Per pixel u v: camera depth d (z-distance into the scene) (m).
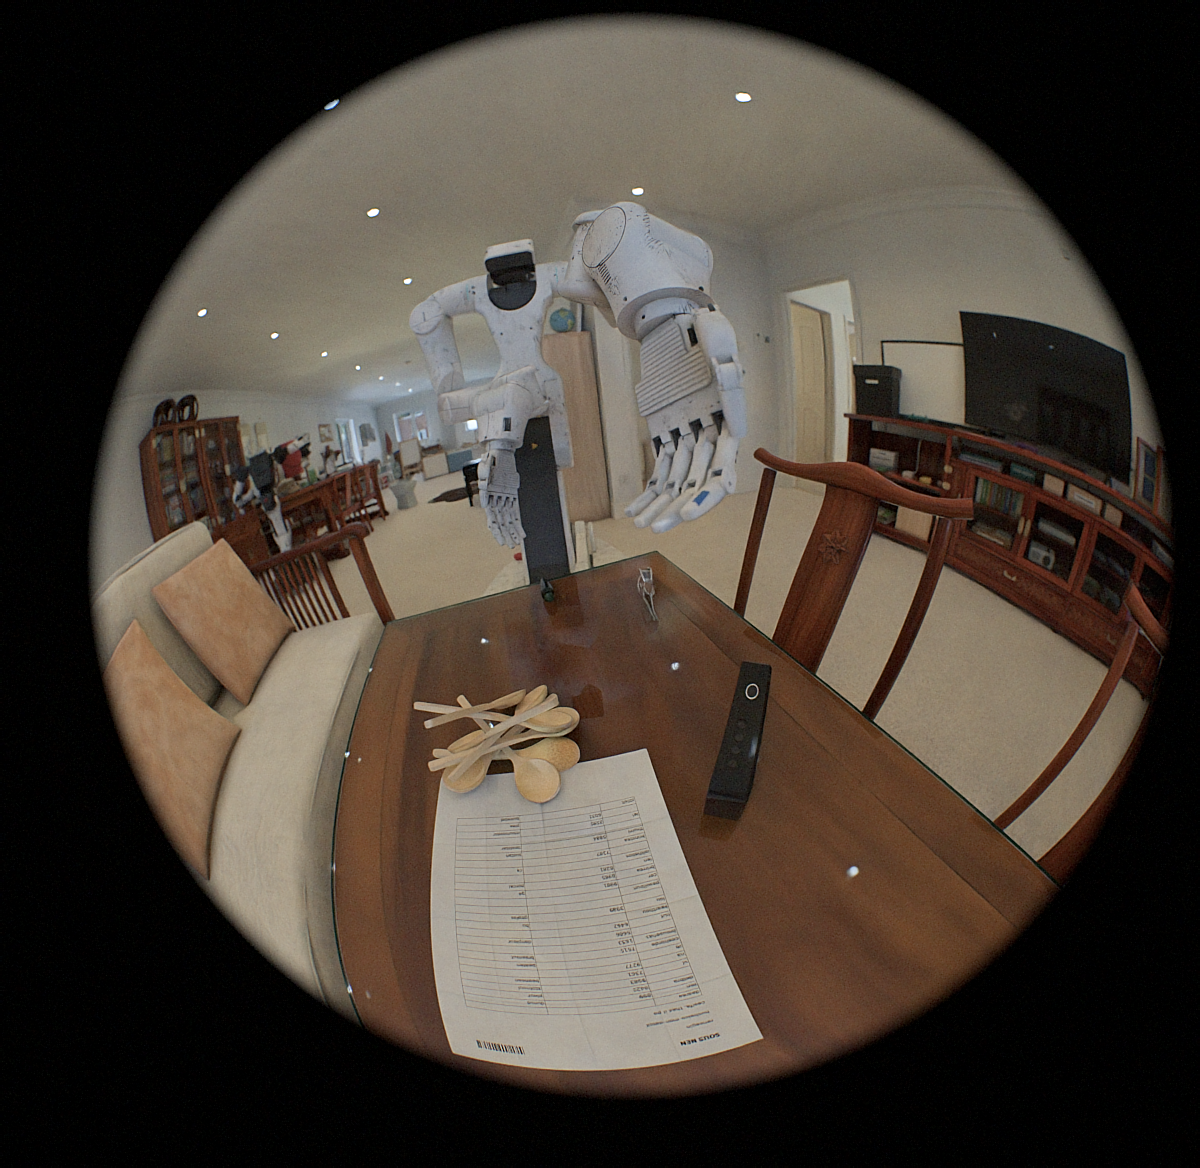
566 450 0.826
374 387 5.681
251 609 0.527
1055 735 0.329
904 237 0.999
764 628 1.257
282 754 0.310
